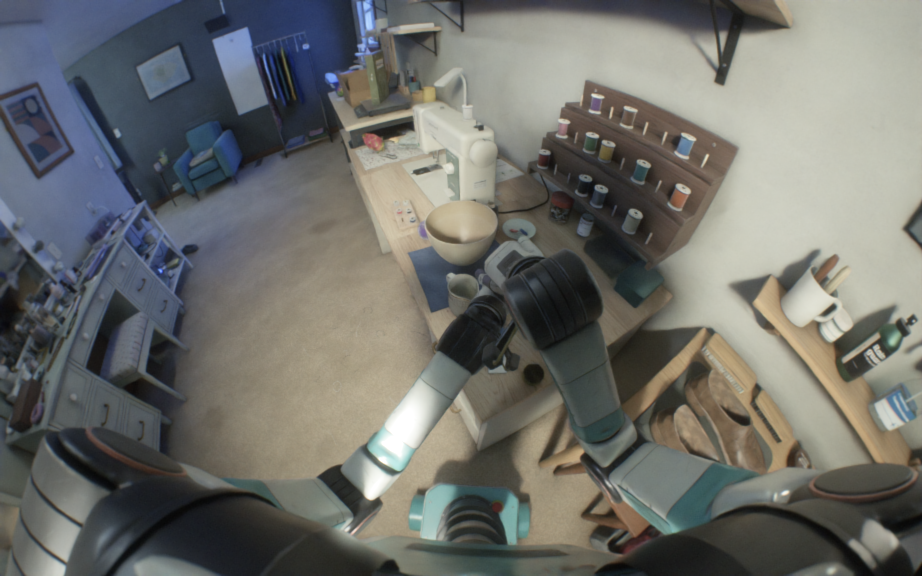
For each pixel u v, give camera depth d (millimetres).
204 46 2027
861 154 157
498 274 363
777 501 75
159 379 1207
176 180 2681
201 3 1656
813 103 203
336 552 63
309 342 1435
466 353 380
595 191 589
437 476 998
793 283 337
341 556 62
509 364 441
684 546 55
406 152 1253
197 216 2484
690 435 382
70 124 779
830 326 250
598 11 491
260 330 1485
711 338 504
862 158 158
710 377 434
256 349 1397
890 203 130
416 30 1119
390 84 1880
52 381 410
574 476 958
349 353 1393
